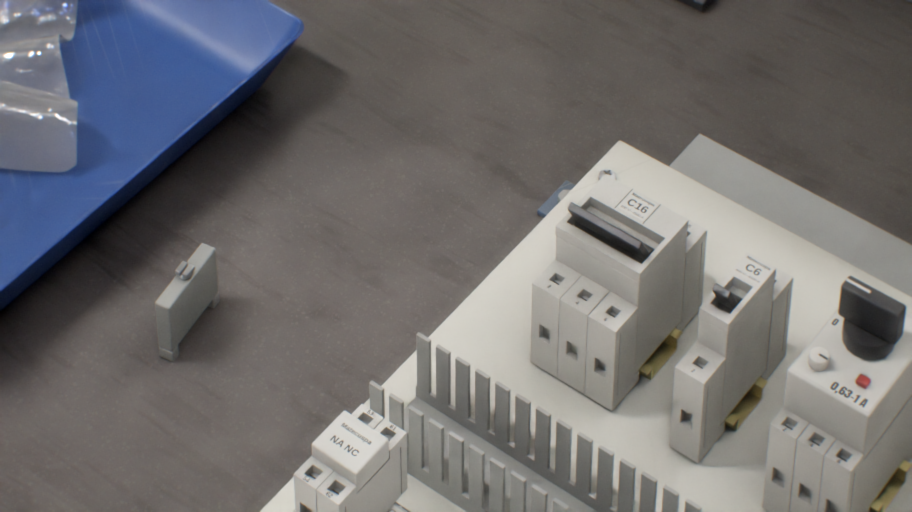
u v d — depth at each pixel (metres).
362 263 1.297
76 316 1.269
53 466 1.193
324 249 1.306
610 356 1.153
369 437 0.994
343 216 1.325
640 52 1.428
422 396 1.175
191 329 1.262
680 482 1.139
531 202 1.332
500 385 1.131
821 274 1.242
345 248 1.306
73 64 1.418
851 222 1.304
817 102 1.393
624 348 1.158
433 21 1.451
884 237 1.295
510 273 1.244
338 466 0.986
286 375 1.237
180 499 1.177
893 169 1.350
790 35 1.439
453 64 1.421
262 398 1.225
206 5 1.428
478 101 1.396
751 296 1.132
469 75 1.413
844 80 1.408
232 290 1.283
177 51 1.426
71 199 1.332
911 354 1.097
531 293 1.233
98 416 1.217
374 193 1.338
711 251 1.255
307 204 1.332
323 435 0.995
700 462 1.148
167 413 1.218
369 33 1.443
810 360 1.089
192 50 1.427
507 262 1.250
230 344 1.254
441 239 1.311
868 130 1.375
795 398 1.095
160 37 1.436
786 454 1.098
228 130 1.378
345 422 1.000
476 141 1.370
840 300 1.098
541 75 1.413
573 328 1.162
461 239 1.311
